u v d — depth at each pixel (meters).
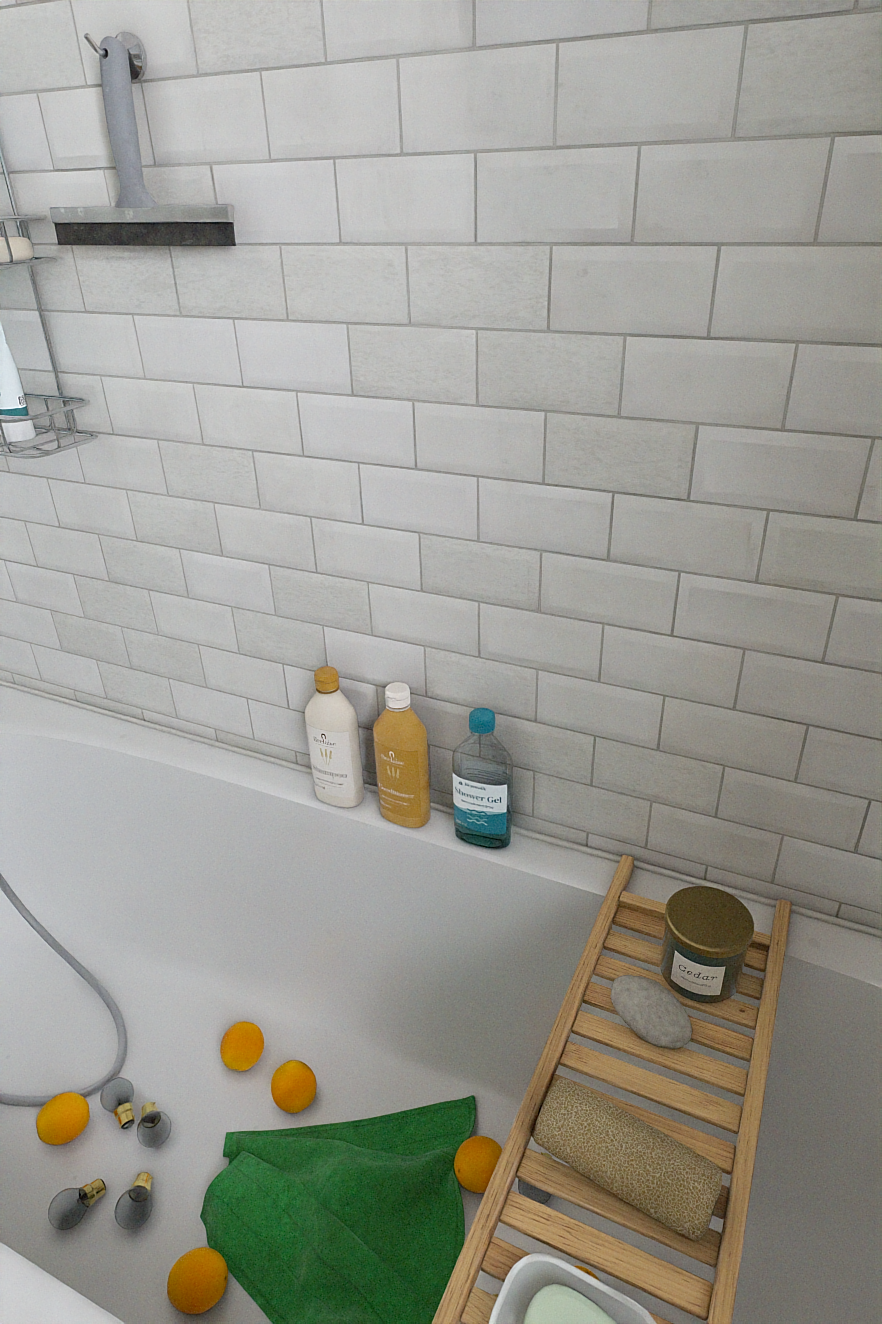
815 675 0.831
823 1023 0.931
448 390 0.858
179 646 1.226
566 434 0.826
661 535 0.832
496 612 0.960
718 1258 0.639
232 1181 1.067
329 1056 1.270
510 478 0.877
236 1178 1.071
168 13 0.802
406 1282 1.005
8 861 1.423
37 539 1.250
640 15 0.647
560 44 0.679
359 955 1.246
